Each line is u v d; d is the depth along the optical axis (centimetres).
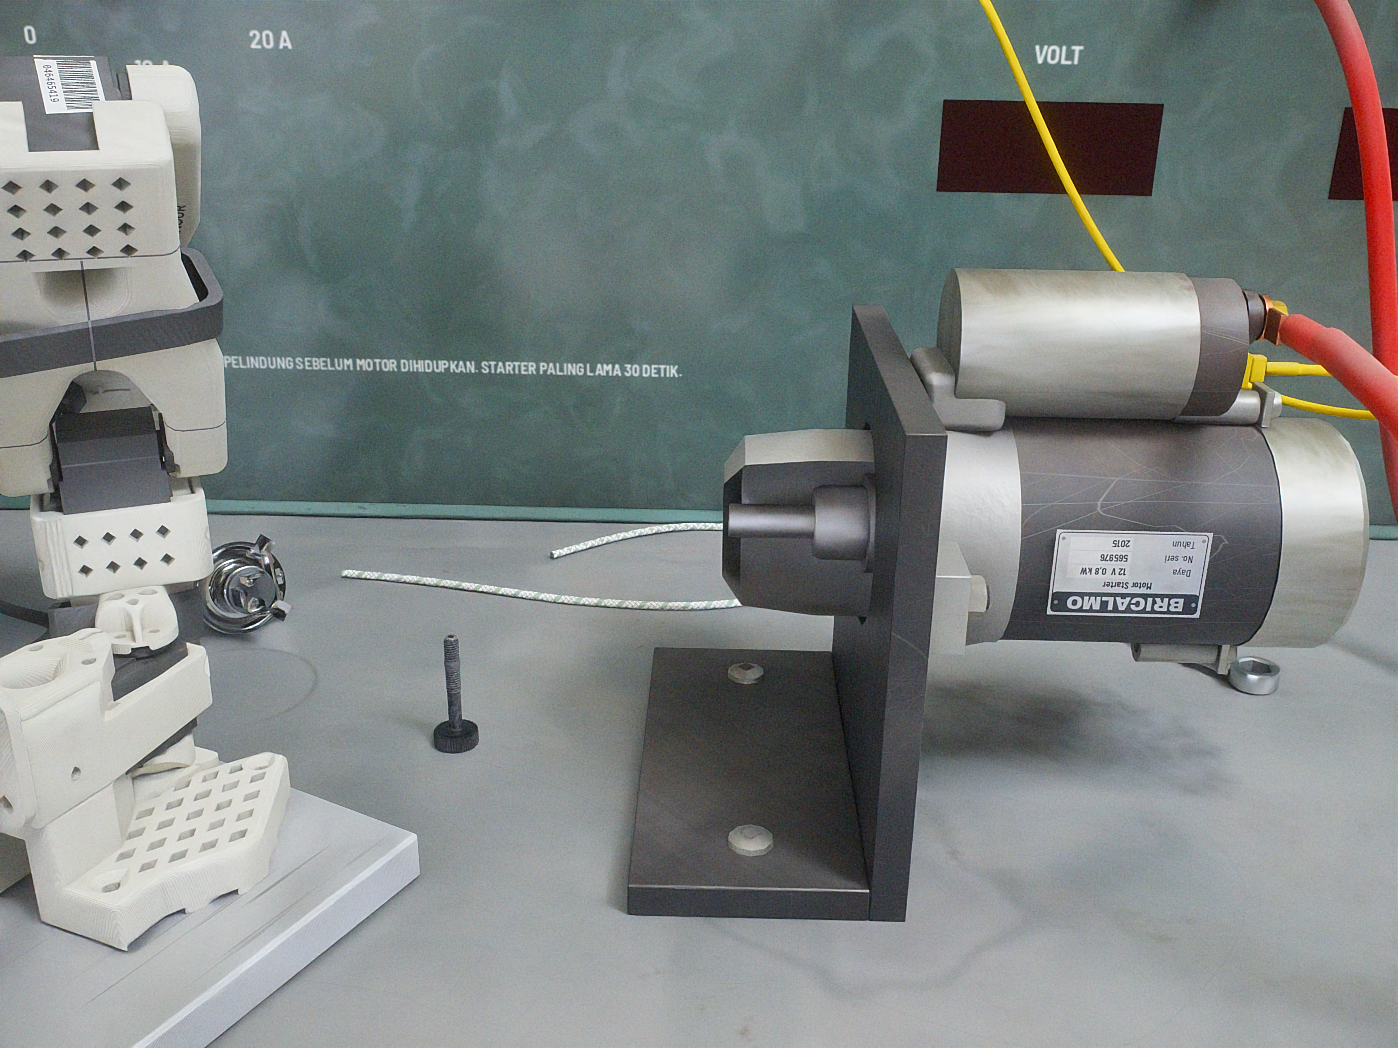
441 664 59.1
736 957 41.3
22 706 37.1
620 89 66.7
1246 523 43.1
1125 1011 39.4
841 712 53.5
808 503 50.3
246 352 71.9
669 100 66.8
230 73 66.7
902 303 70.4
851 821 46.2
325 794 49.3
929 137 67.3
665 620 63.7
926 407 39.5
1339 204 68.2
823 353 71.4
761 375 71.9
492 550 71.4
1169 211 68.5
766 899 42.8
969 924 43.0
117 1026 35.6
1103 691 57.9
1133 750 53.3
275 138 67.8
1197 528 43.1
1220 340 42.4
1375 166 56.8
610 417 72.9
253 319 71.2
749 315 70.7
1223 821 48.7
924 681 39.8
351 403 72.8
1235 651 48.3
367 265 70.1
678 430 73.1
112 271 37.2
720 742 51.0
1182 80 66.1
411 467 74.1
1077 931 42.8
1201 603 43.8
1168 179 67.9
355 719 54.5
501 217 69.1
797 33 65.6
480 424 73.2
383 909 43.2
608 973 40.5
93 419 42.8
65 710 37.7
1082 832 47.9
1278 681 57.9
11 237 33.7
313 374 72.3
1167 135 67.1
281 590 62.5
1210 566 43.2
